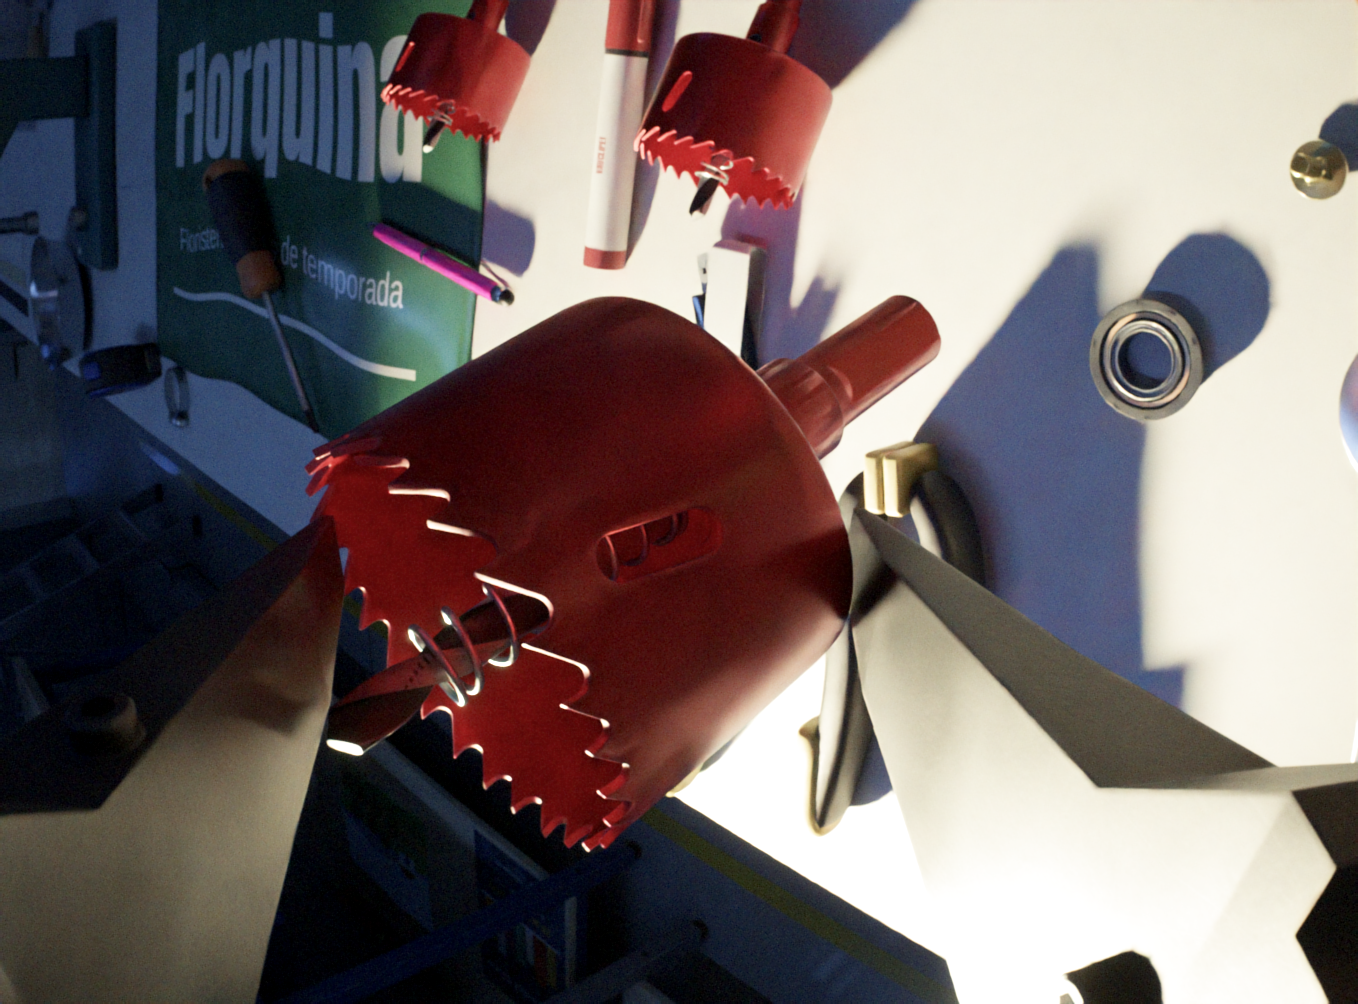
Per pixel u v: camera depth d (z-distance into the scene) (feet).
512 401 0.361
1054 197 0.993
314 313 2.132
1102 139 0.943
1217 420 0.920
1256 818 0.188
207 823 0.285
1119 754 0.259
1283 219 0.836
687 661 0.351
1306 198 0.817
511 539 0.327
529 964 6.977
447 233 1.731
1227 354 0.901
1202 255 0.898
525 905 6.125
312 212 2.060
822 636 0.407
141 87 2.759
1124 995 0.234
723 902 6.280
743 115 1.035
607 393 0.364
